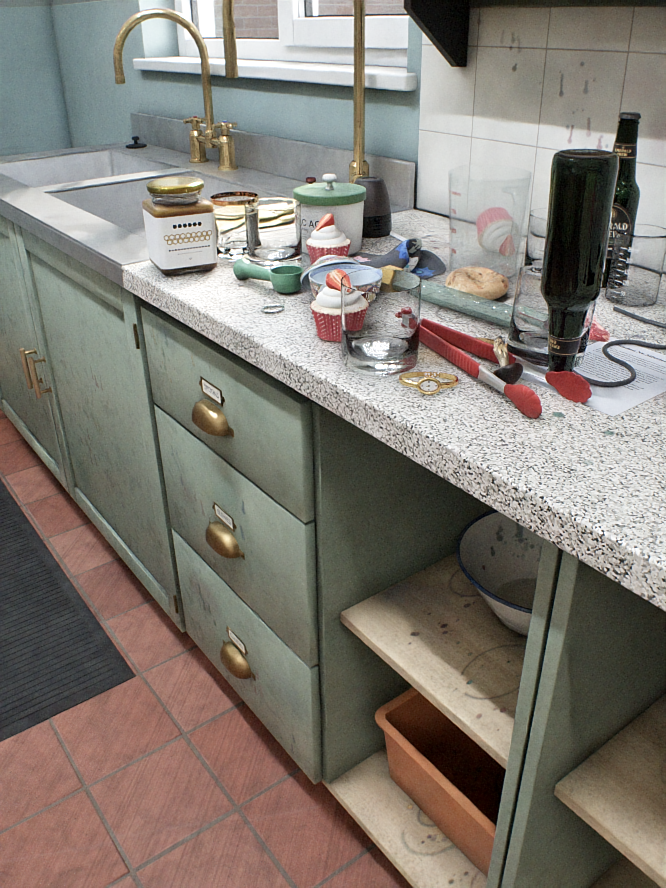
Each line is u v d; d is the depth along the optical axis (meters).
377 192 1.306
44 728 1.525
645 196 1.131
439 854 1.159
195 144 2.038
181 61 2.078
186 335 1.129
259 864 1.271
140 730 1.519
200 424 1.120
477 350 0.852
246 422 1.054
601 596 0.711
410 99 1.470
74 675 1.643
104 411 1.607
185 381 1.185
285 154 1.810
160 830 1.328
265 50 1.987
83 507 1.998
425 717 1.287
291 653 1.175
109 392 1.538
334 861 1.274
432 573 1.177
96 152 2.337
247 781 1.414
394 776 1.259
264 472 1.056
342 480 0.999
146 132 2.377
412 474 1.082
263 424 1.014
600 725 0.851
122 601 1.860
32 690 1.606
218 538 1.220
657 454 0.672
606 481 0.635
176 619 1.614
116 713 1.558
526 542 1.156
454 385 0.787
